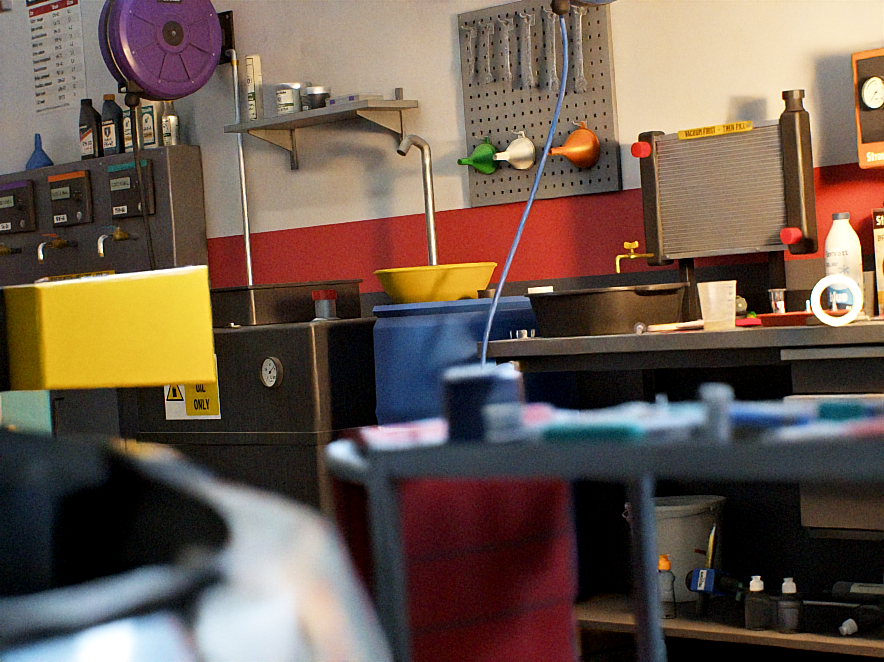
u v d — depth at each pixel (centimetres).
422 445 198.6
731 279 595.2
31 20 863.8
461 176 676.4
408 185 695.9
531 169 649.7
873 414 213.7
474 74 666.2
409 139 667.1
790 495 584.2
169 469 155.9
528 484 229.8
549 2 639.5
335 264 726.9
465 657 219.1
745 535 597.2
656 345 525.0
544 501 231.7
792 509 584.0
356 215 716.8
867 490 485.1
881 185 555.0
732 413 207.2
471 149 669.4
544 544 231.5
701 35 597.9
